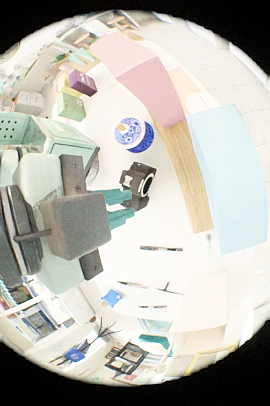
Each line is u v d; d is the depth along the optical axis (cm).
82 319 171.4
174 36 57.4
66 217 6.0
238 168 8.5
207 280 29.1
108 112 42.7
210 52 48.1
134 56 8.2
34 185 6.6
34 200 6.5
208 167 10.0
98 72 42.1
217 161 9.5
